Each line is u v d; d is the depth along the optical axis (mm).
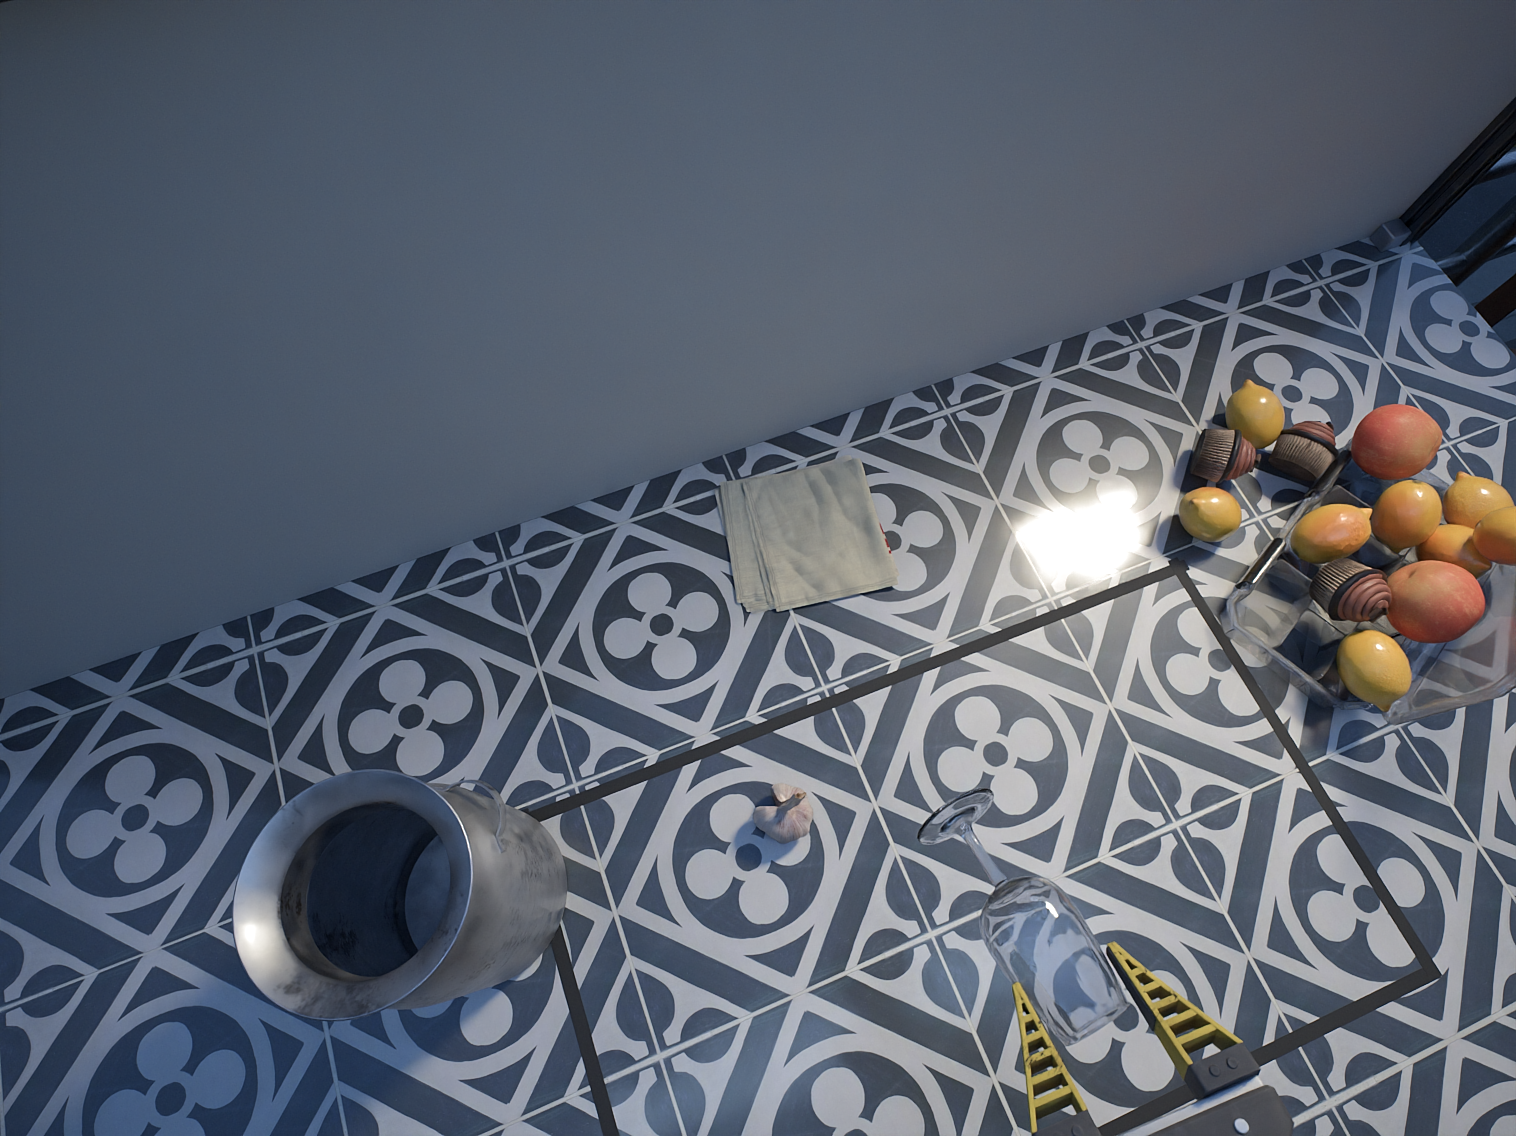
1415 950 826
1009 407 1047
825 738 891
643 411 866
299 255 552
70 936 807
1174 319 1102
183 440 659
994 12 590
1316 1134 767
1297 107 827
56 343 542
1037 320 1013
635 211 627
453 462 820
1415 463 925
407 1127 755
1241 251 1054
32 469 628
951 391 1054
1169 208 902
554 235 618
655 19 502
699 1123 761
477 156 537
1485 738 905
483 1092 767
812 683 913
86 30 401
